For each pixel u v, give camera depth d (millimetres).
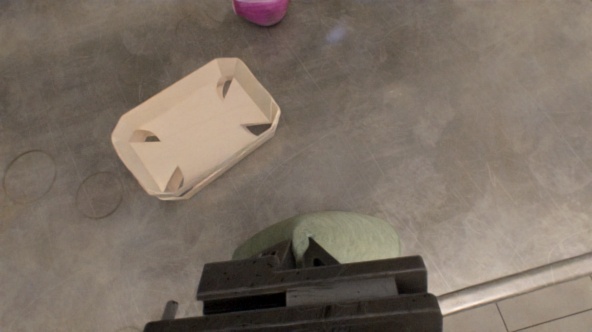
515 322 1204
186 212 495
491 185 470
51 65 586
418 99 514
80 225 502
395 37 546
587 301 1204
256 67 552
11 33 613
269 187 495
